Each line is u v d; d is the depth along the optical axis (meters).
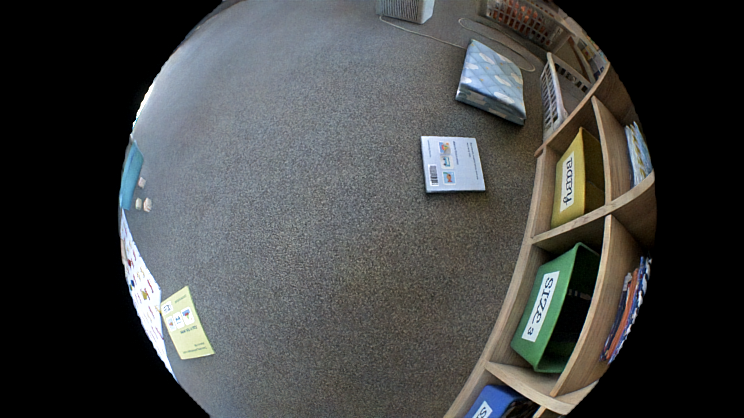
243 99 0.701
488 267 0.574
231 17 1.000
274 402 0.462
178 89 0.768
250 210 0.600
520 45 0.826
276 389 0.477
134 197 0.605
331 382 0.494
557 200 0.510
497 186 0.628
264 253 0.573
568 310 0.397
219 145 0.653
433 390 0.492
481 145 0.658
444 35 0.798
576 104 0.630
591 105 0.351
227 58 0.789
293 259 0.572
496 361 0.442
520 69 0.766
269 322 0.529
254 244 0.578
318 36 0.788
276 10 0.913
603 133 0.289
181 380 0.399
